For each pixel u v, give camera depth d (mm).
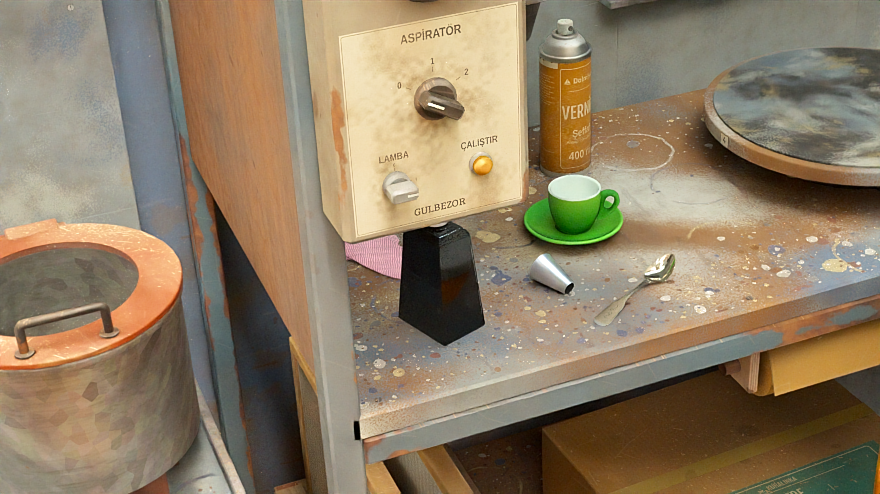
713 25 2058
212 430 1720
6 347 1453
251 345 2225
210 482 1669
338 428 1461
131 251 1605
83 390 1465
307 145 1299
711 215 1782
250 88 1498
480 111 1266
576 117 1838
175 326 1547
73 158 1926
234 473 1649
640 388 2576
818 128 1802
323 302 1384
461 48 1230
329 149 1255
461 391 1500
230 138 1670
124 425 1509
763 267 1673
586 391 1565
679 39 2047
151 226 2067
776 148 1761
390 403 1483
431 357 1550
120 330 1471
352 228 1273
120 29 1915
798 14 2105
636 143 1957
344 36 1184
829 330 1663
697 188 1843
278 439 2328
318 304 1383
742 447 2166
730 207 1797
